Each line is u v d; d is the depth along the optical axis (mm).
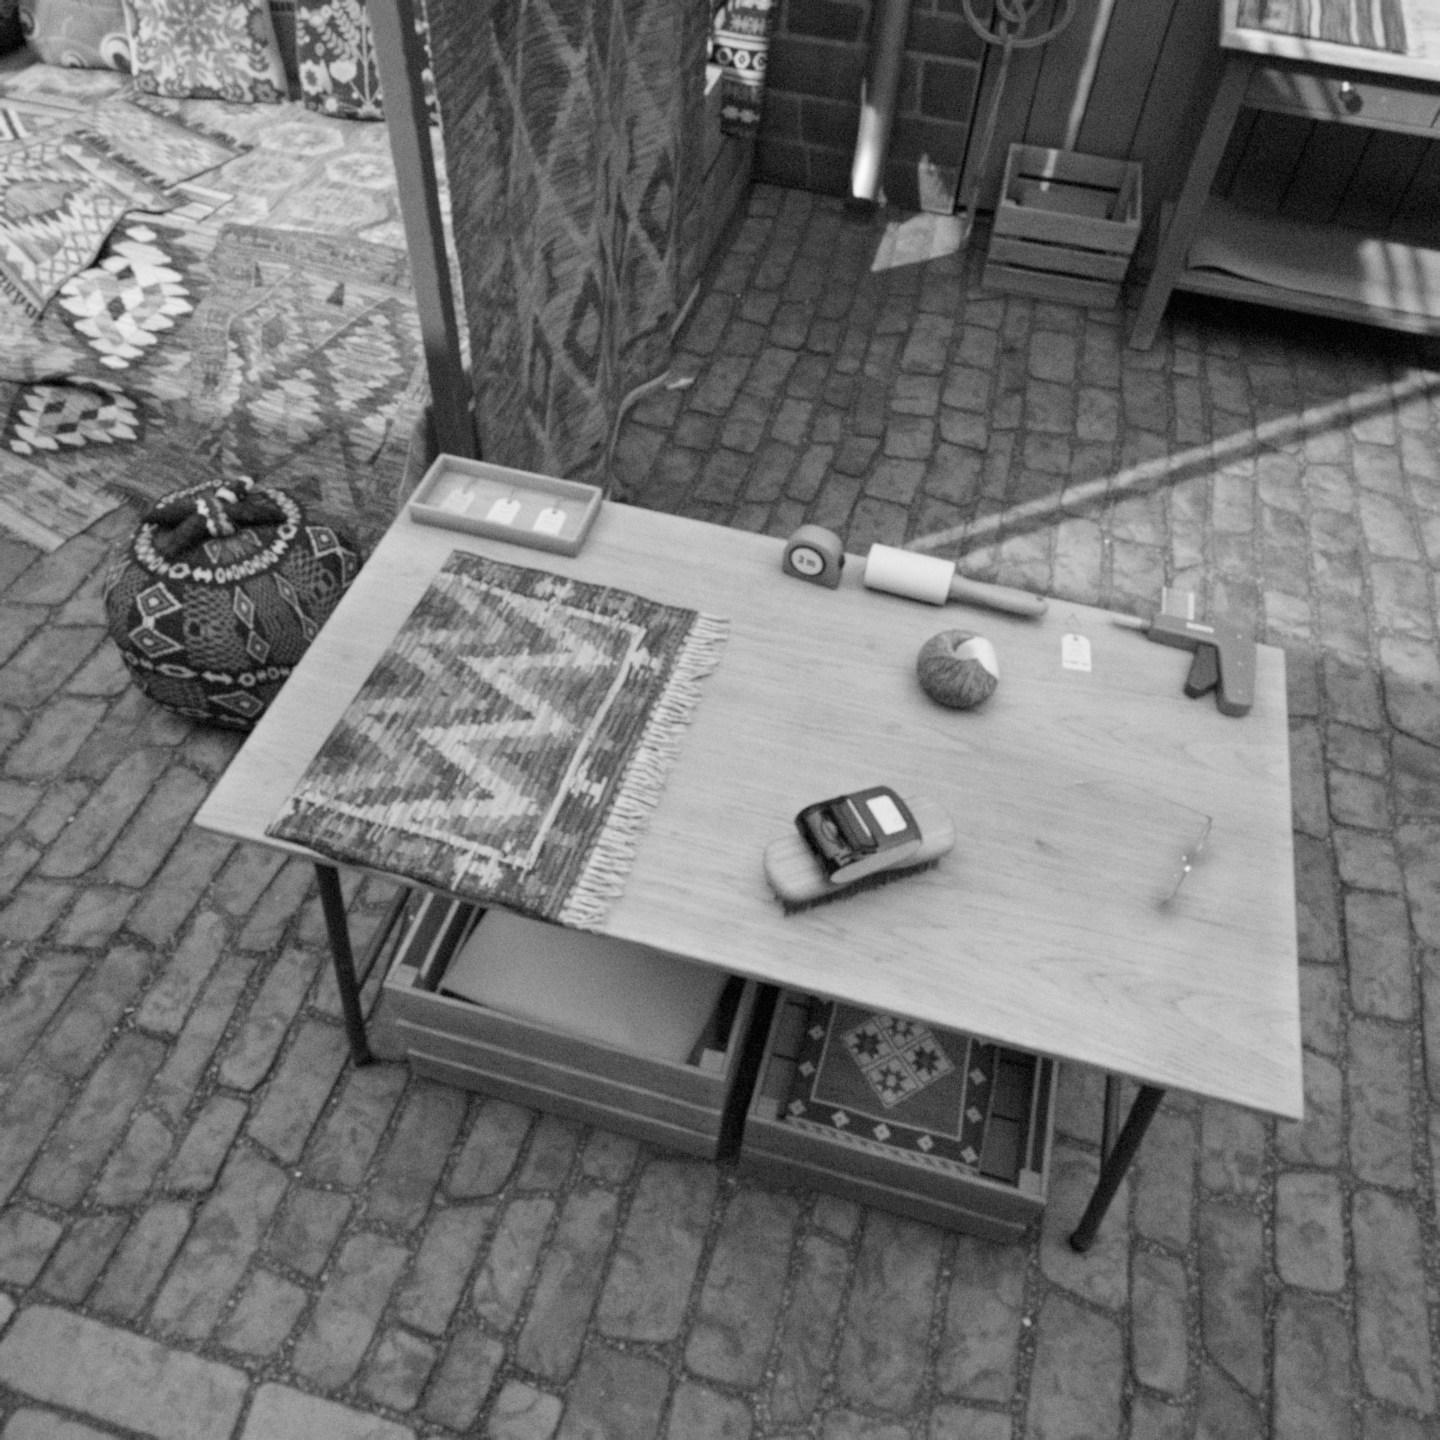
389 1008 1894
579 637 1394
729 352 3058
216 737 2212
